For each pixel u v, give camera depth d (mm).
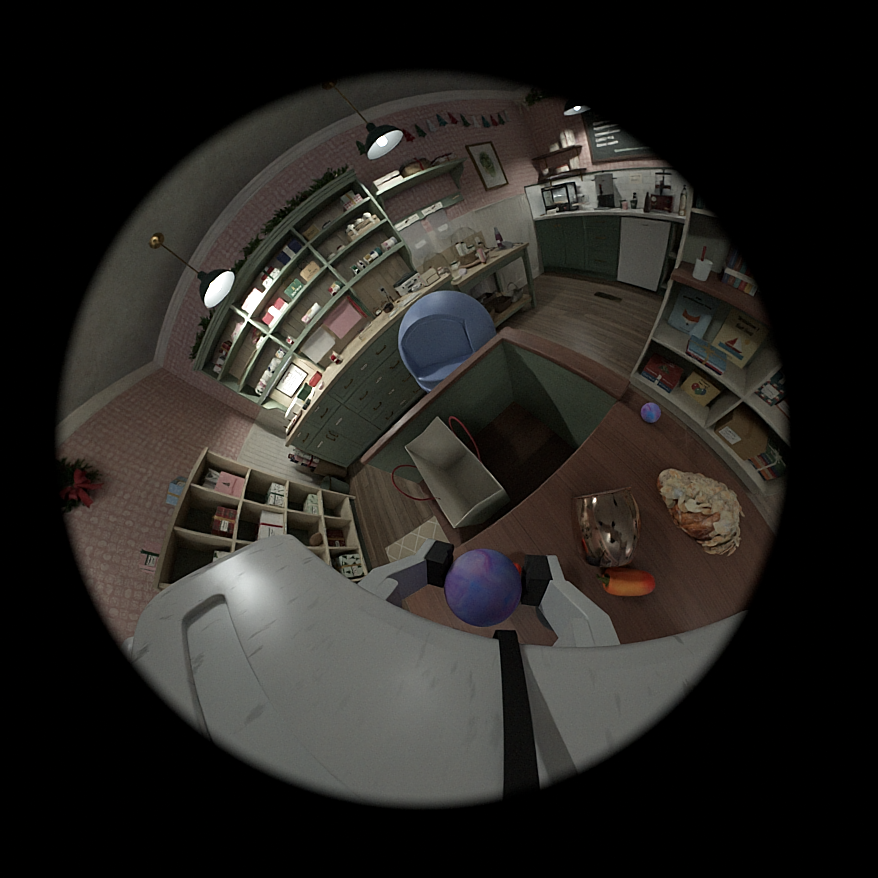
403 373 1517
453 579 55
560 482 224
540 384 418
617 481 168
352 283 1065
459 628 195
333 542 1360
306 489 1382
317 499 1418
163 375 571
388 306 1234
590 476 198
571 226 818
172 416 619
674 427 119
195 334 678
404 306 1108
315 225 686
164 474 445
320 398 1279
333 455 1778
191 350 723
